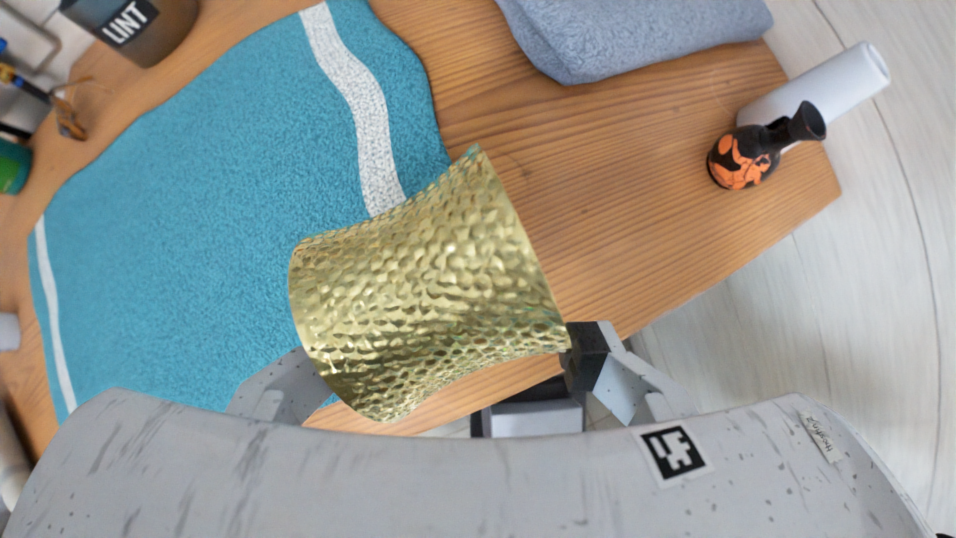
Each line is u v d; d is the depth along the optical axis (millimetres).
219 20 237
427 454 51
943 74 109
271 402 62
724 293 599
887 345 261
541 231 243
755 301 516
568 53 213
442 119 245
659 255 249
